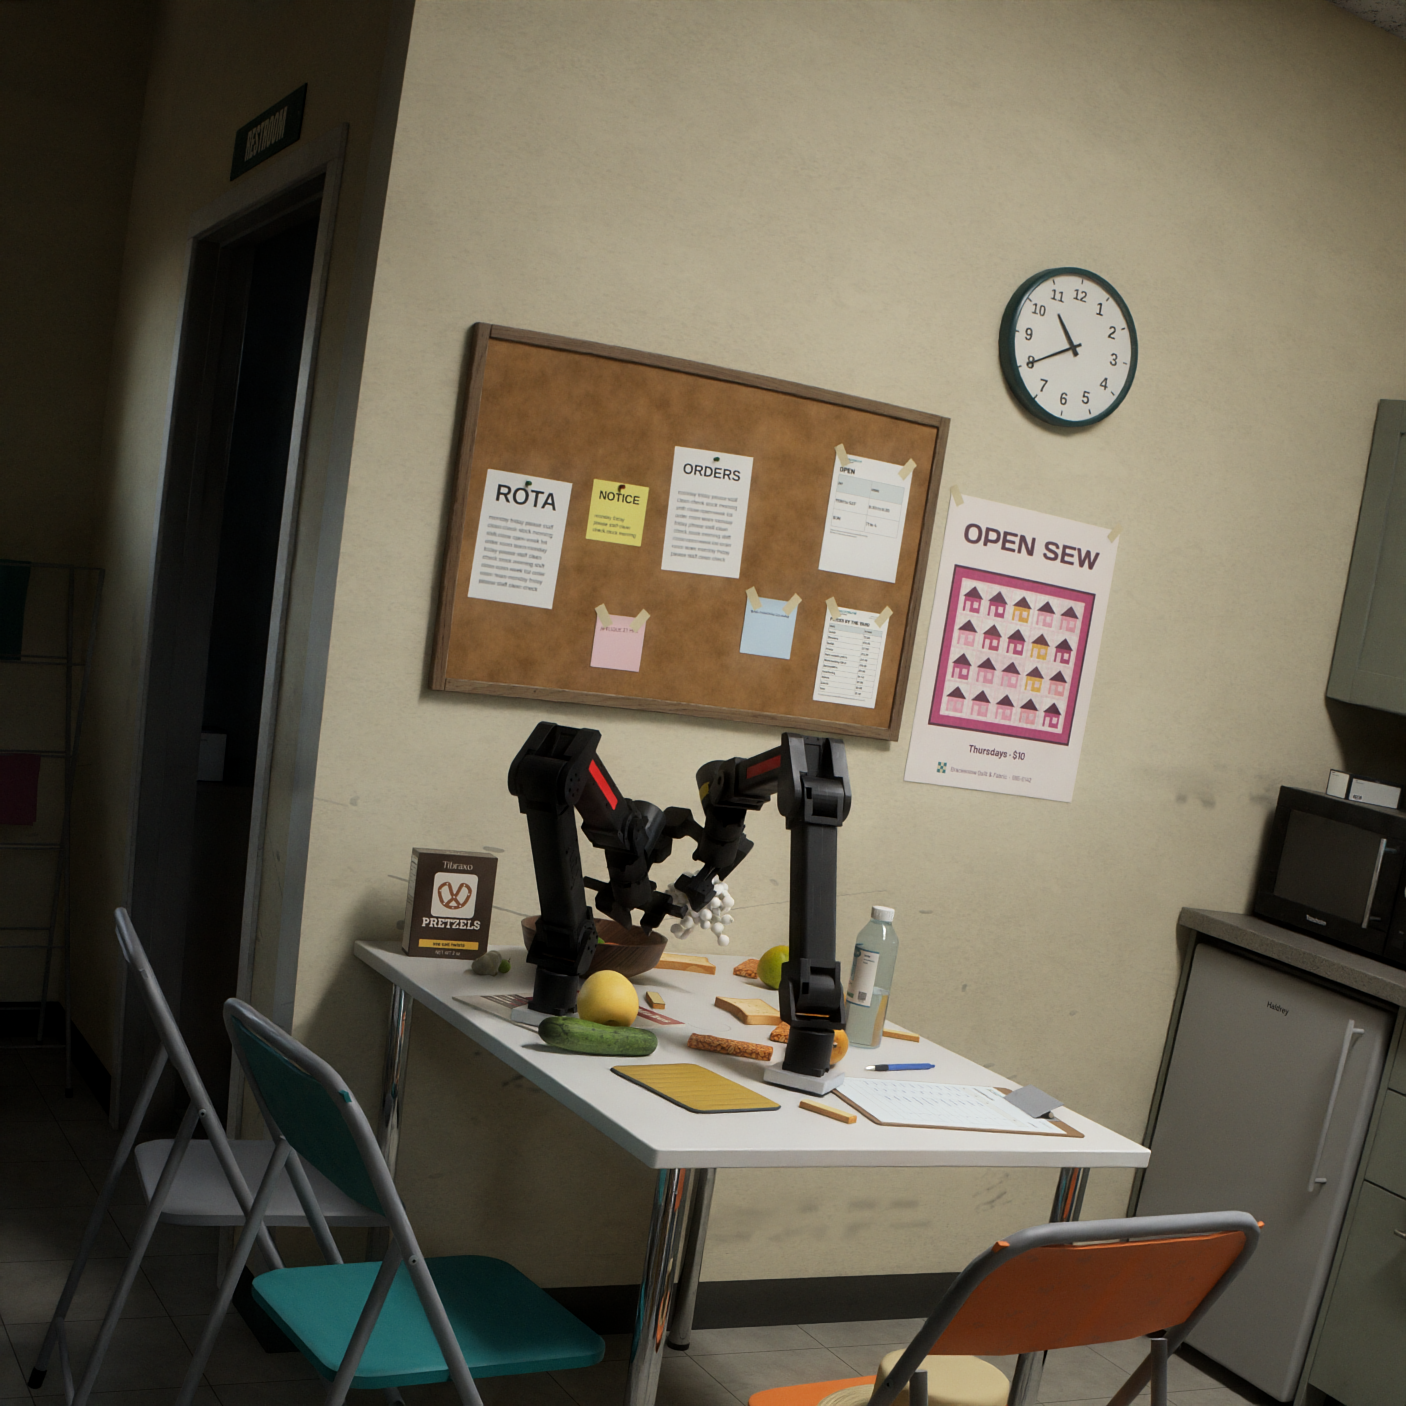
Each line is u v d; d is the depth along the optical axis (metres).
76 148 4.069
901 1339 3.814
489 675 2.960
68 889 4.516
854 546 3.126
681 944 3.340
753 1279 3.719
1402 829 3.427
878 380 3.023
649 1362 2.357
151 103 4.009
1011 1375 3.717
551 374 2.777
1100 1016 3.822
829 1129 2.358
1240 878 3.832
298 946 3.043
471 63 2.506
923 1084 2.641
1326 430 3.446
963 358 3.067
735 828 2.763
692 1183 3.564
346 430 2.741
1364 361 3.412
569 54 2.557
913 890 3.500
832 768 2.516
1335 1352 3.550
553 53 2.547
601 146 2.649
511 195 2.631
